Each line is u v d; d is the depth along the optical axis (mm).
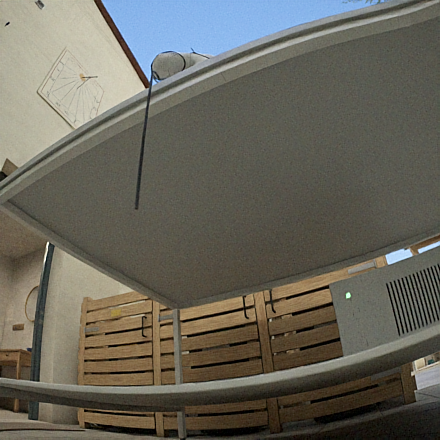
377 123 818
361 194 1100
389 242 1456
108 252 1306
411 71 659
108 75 4615
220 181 991
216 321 1915
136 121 733
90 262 1304
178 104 742
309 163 949
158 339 2026
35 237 4184
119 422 1796
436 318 539
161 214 1110
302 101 755
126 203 1043
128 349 2078
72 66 3703
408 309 584
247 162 929
